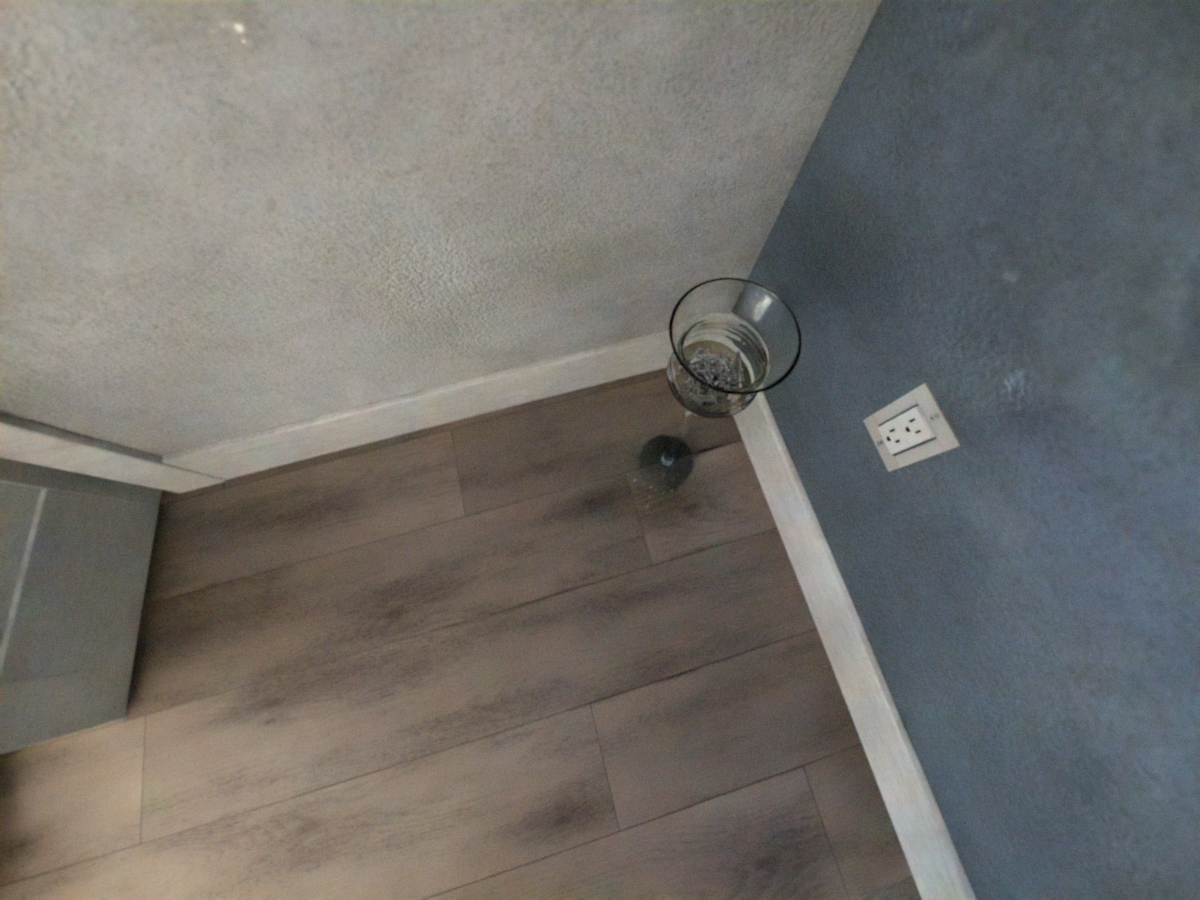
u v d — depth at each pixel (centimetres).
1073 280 28.7
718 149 46.8
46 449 58.8
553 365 79.0
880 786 68.7
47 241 35.7
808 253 55.3
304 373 62.9
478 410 87.8
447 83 33.7
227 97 30.4
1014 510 37.0
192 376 56.5
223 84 29.7
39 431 55.5
